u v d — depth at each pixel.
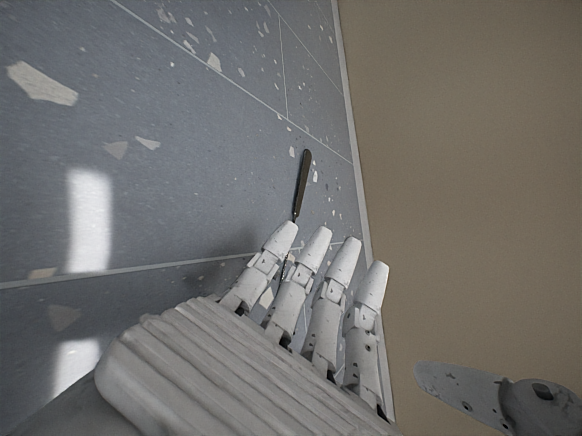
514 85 0.313
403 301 0.391
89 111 0.103
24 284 0.079
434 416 0.350
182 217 0.131
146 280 0.111
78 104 0.100
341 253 0.121
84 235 0.094
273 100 0.232
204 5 0.173
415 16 0.409
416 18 0.407
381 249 0.423
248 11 0.221
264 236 0.187
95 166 0.101
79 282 0.091
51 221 0.087
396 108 0.421
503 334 0.304
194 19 0.163
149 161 0.121
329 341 0.081
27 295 0.079
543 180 0.289
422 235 0.378
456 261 0.345
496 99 0.325
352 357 0.083
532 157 0.297
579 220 0.267
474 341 0.324
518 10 0.315
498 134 0.321
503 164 0.315
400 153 0.411
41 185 0.087
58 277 0.086
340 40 0.496
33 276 0.081
